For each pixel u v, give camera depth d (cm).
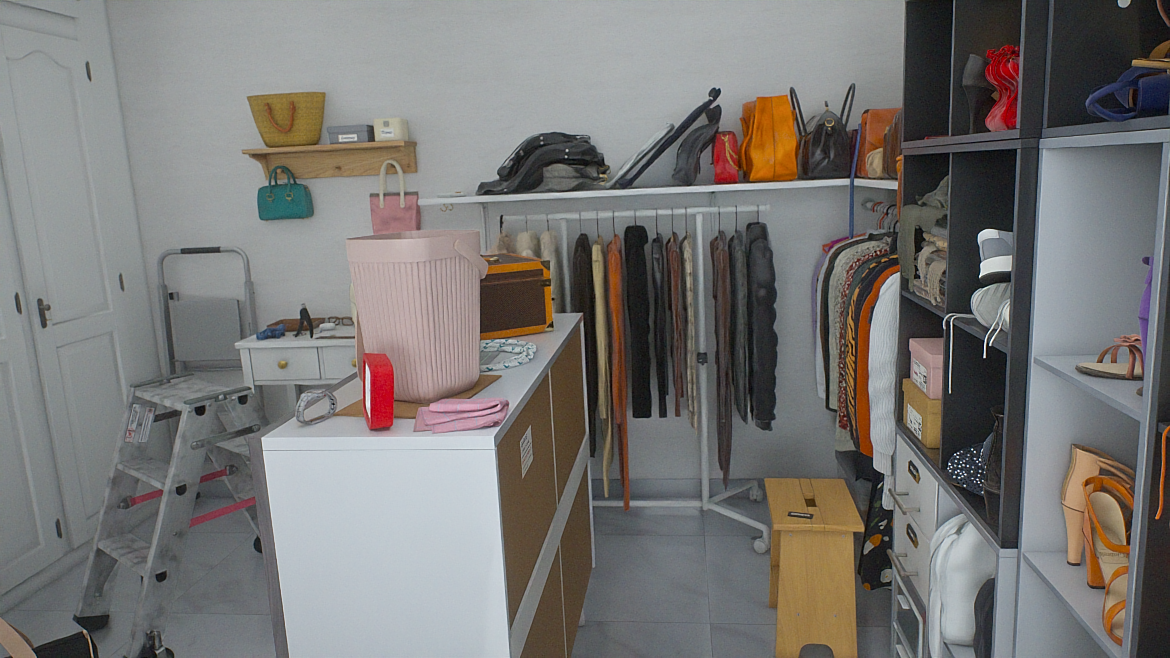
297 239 345.5
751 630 244.5
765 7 306.2
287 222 344.6
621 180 291.8
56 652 213.5
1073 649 141.2
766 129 280.8
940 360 183.9
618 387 285.5
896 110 261.4
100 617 263.4
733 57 310.9
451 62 323.8
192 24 333.3
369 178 336.8
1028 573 139.5
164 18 334.2
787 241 321.6
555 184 290.7
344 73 329.7
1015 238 131.5
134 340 347.4
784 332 328.6
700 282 298.7
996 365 168.9
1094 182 126.5
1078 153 126.0
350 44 327.2
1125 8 121.4
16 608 280.0
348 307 348.6
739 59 310.8
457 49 322.6
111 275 331.4
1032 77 126.4
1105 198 126.8
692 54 312.5
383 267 143.3
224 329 348.0
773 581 254.5
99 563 262.2
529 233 298.3
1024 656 142.4
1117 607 113.5
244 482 298.4
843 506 229.1
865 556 240.6
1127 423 132.8
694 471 344.3
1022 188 129.7
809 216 318.8
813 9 304.4
